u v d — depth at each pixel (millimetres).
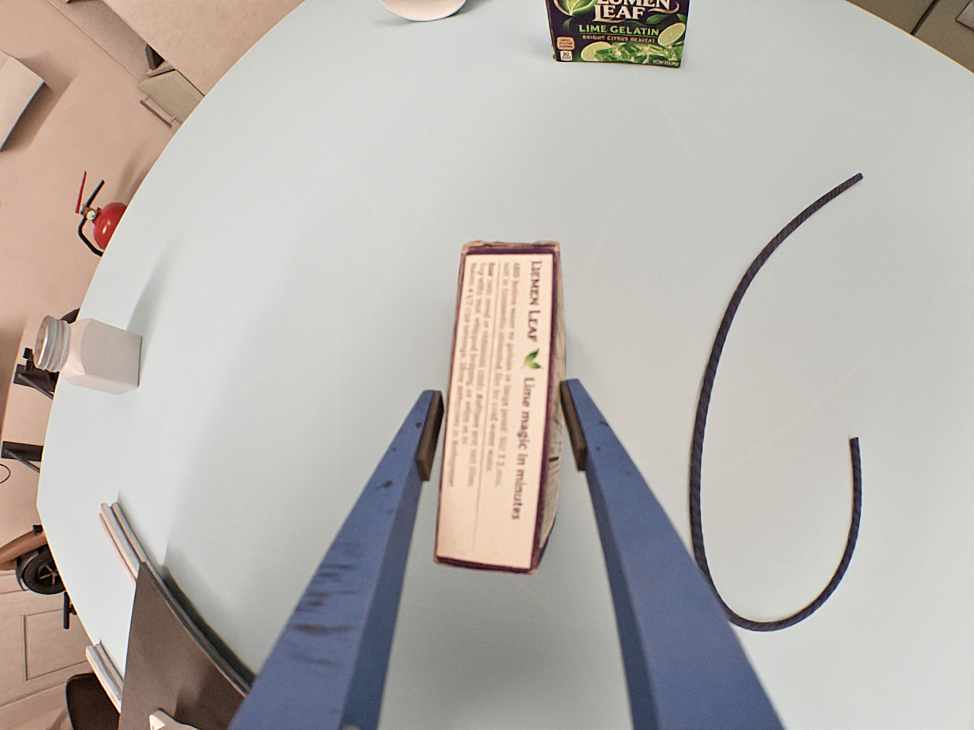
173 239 262
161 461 214
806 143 160
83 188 580
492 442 97
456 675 148
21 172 435
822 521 125
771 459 139
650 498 65
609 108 192
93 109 542
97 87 514
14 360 589
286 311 208
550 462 98
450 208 198
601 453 80
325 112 245
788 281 151
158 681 153
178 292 242
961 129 122
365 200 212
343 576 55
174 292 244
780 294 152
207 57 545
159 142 809
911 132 138
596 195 182
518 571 88
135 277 270
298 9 336
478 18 239
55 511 261
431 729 142
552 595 149
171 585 194
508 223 189
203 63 547
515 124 202
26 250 538
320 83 259
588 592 146
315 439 188
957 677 65
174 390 222
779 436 140
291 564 177
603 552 67
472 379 101
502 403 98
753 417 145
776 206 159
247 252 228
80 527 238
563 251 180
